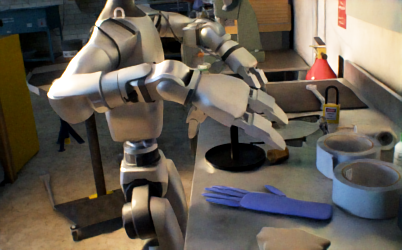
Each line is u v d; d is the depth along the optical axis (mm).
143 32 934
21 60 3081
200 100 689
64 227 2273
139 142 1107
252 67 1042
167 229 1009
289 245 506
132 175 1069
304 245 504
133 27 908
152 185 1080
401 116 929
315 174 763
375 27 1136
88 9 6461
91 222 2125
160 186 1088
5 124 2765
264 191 720
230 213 663
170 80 681
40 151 3332
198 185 758
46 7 5859
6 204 2552
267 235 529
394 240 564
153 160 1097
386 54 1069
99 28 845
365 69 1242
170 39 6543
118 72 715
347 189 624
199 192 733
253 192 705
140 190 1058
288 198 675
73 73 775
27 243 2148
